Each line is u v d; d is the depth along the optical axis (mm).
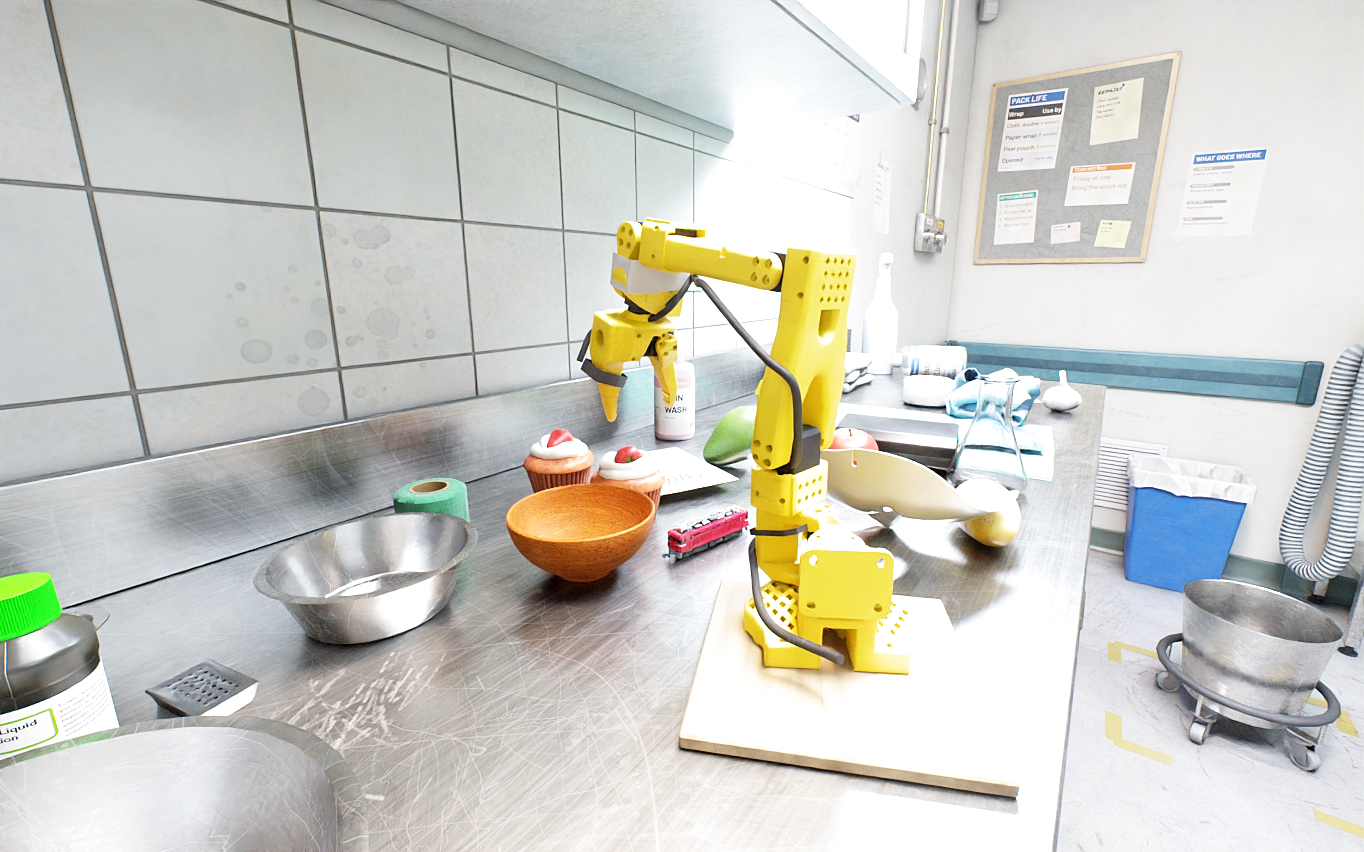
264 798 220
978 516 467
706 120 996
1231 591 1593
